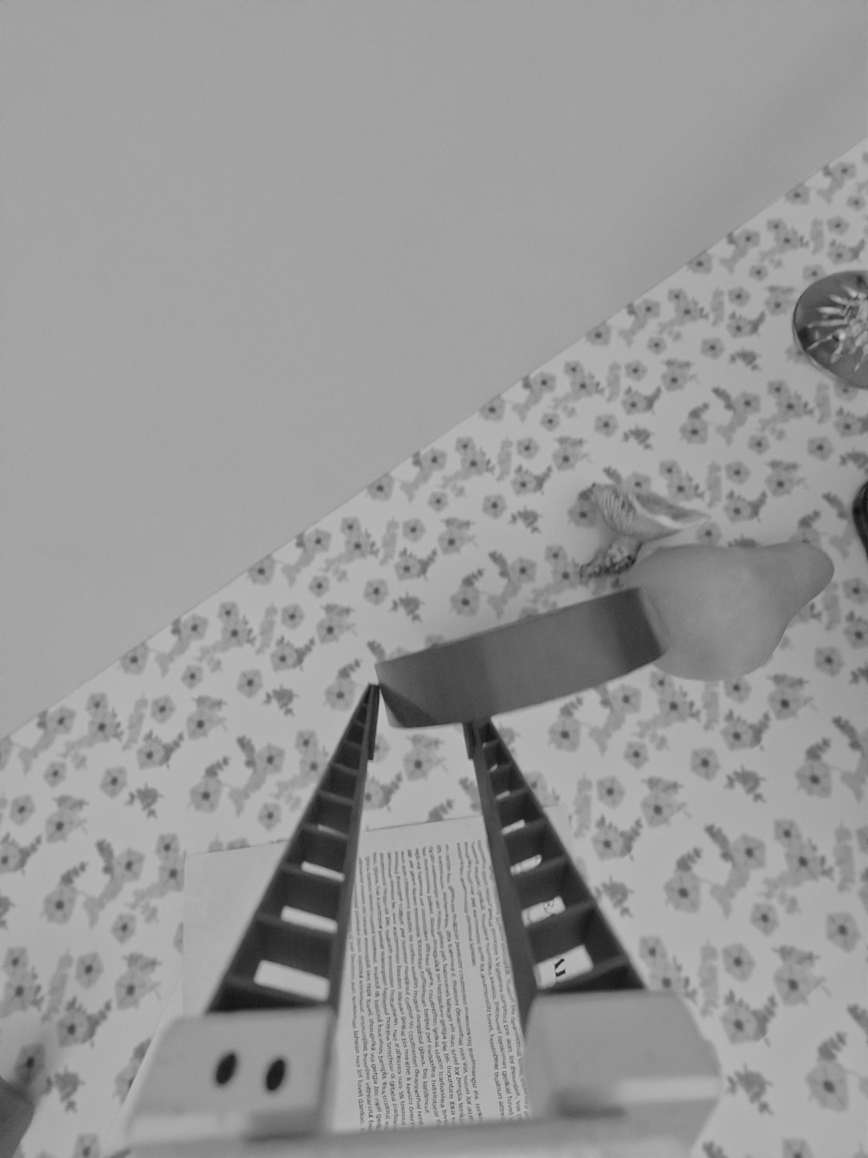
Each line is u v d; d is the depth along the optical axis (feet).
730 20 0.443
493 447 0.838
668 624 0.581
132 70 0.224
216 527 0.622
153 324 0.333
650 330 0.876
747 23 0.461
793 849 0.663
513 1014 0.624
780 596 0.568
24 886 0.710
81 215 0.257
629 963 0.254
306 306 0.406
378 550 0.804
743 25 0.459
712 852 0.667
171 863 0.705
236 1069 0.200
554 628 0.381
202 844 0.709
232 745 0.741
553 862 0.311
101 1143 0.630
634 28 0.382
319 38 0.258
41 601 0.521
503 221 0.474
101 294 0.296
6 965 0.686
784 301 0.874
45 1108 0.642
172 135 0.253
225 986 0.236
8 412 0.322
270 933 0.269
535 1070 0.222
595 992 0.255
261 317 0.386
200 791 0.727
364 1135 0.189
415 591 0.783
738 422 0.822
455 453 0.839
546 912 0.657
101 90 0.223
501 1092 0.605
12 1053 0.660
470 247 0.475
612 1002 0.230
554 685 0.369
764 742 0.697
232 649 0.777
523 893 0.309
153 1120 0.186
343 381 0.529
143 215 0.275
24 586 0.482
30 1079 0.651
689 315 0.879
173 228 0.290
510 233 0.497
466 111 0.349
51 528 0.437
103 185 0.252
